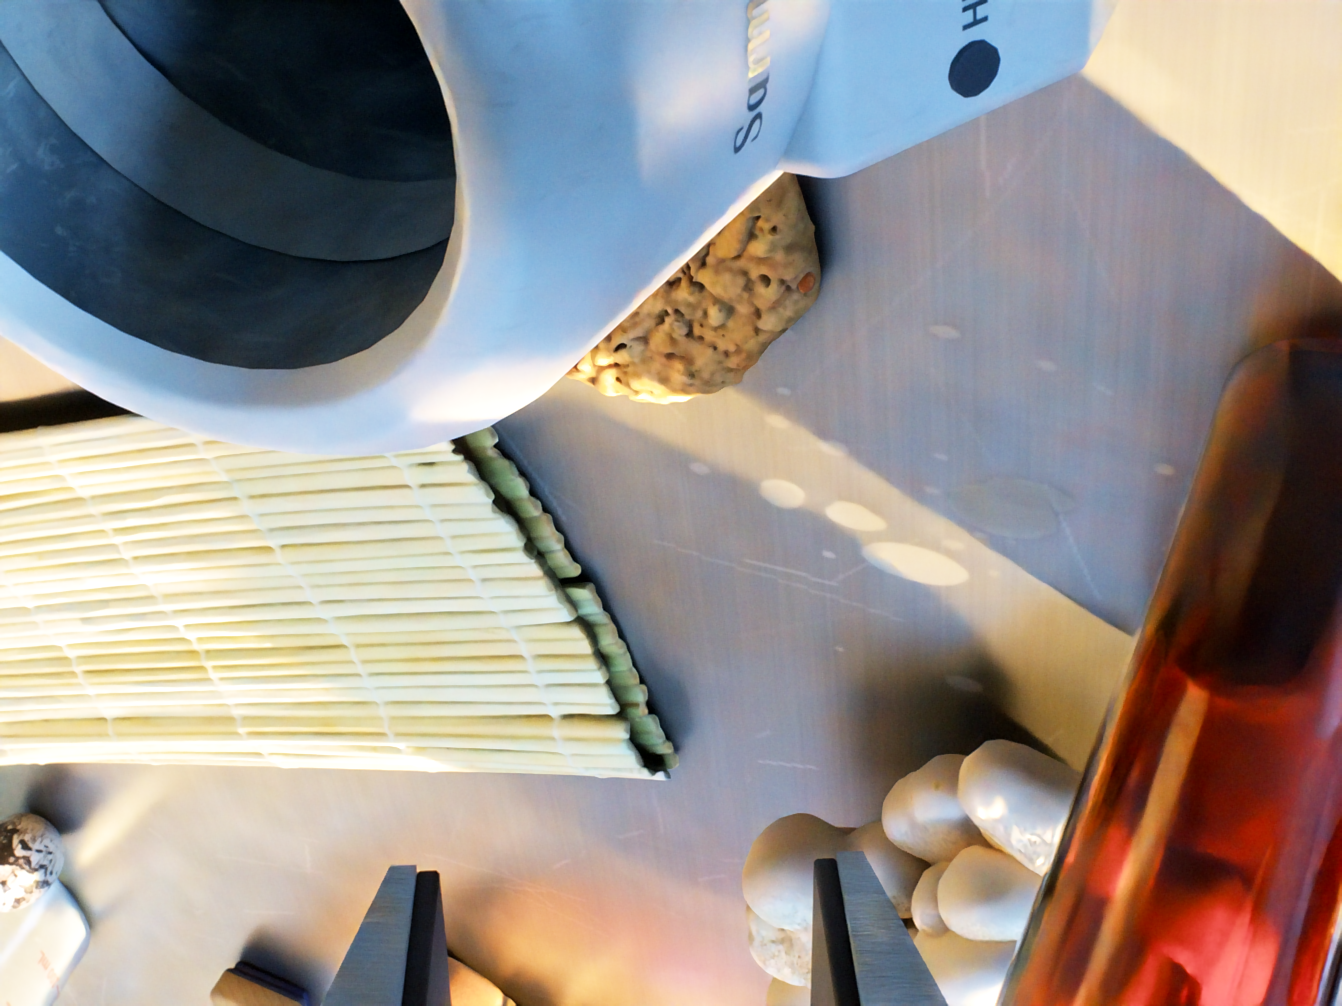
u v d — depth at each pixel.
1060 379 0.358
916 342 0.366
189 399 0.242
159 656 0.532
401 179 0.263
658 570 0.437
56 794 0.631
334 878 0.592
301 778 0.560
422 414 0.226
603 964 0.562
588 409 0.412
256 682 0.518
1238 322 0.334
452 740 0.493
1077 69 0.254
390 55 0.282
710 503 0.416
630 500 0.426
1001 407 0.368
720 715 0.463
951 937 0.411
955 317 0.358
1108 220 0.331
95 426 0.470
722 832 0.495
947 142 0.334
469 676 0.478
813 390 0.384
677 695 0.464
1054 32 0.247
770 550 0.419
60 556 0.515
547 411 0.417
